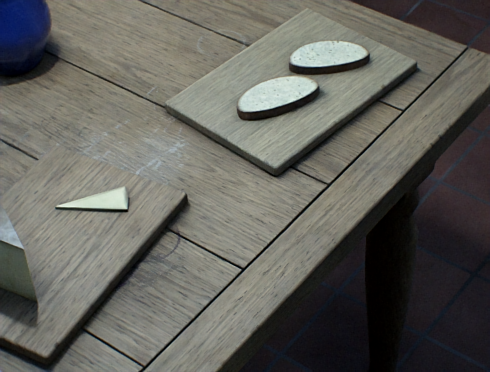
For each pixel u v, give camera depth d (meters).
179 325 1.318
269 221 1.432
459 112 1.567
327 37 1.673
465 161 2.611
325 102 1.567
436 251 2.414
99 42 1.719
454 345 2.233
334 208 1.444
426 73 1.632
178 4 1.782
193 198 1.468
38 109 1.611
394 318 1.976
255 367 2.215
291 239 1.408
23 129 1.581
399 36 1.698
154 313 1.332
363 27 1.718
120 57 1.690
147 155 1.531
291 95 1.558
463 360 2.206
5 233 1.282
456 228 2.460
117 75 1.659
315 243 1.401
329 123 1.535
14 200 1.453
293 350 2.241
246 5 1.772
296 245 1.400
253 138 1.519
